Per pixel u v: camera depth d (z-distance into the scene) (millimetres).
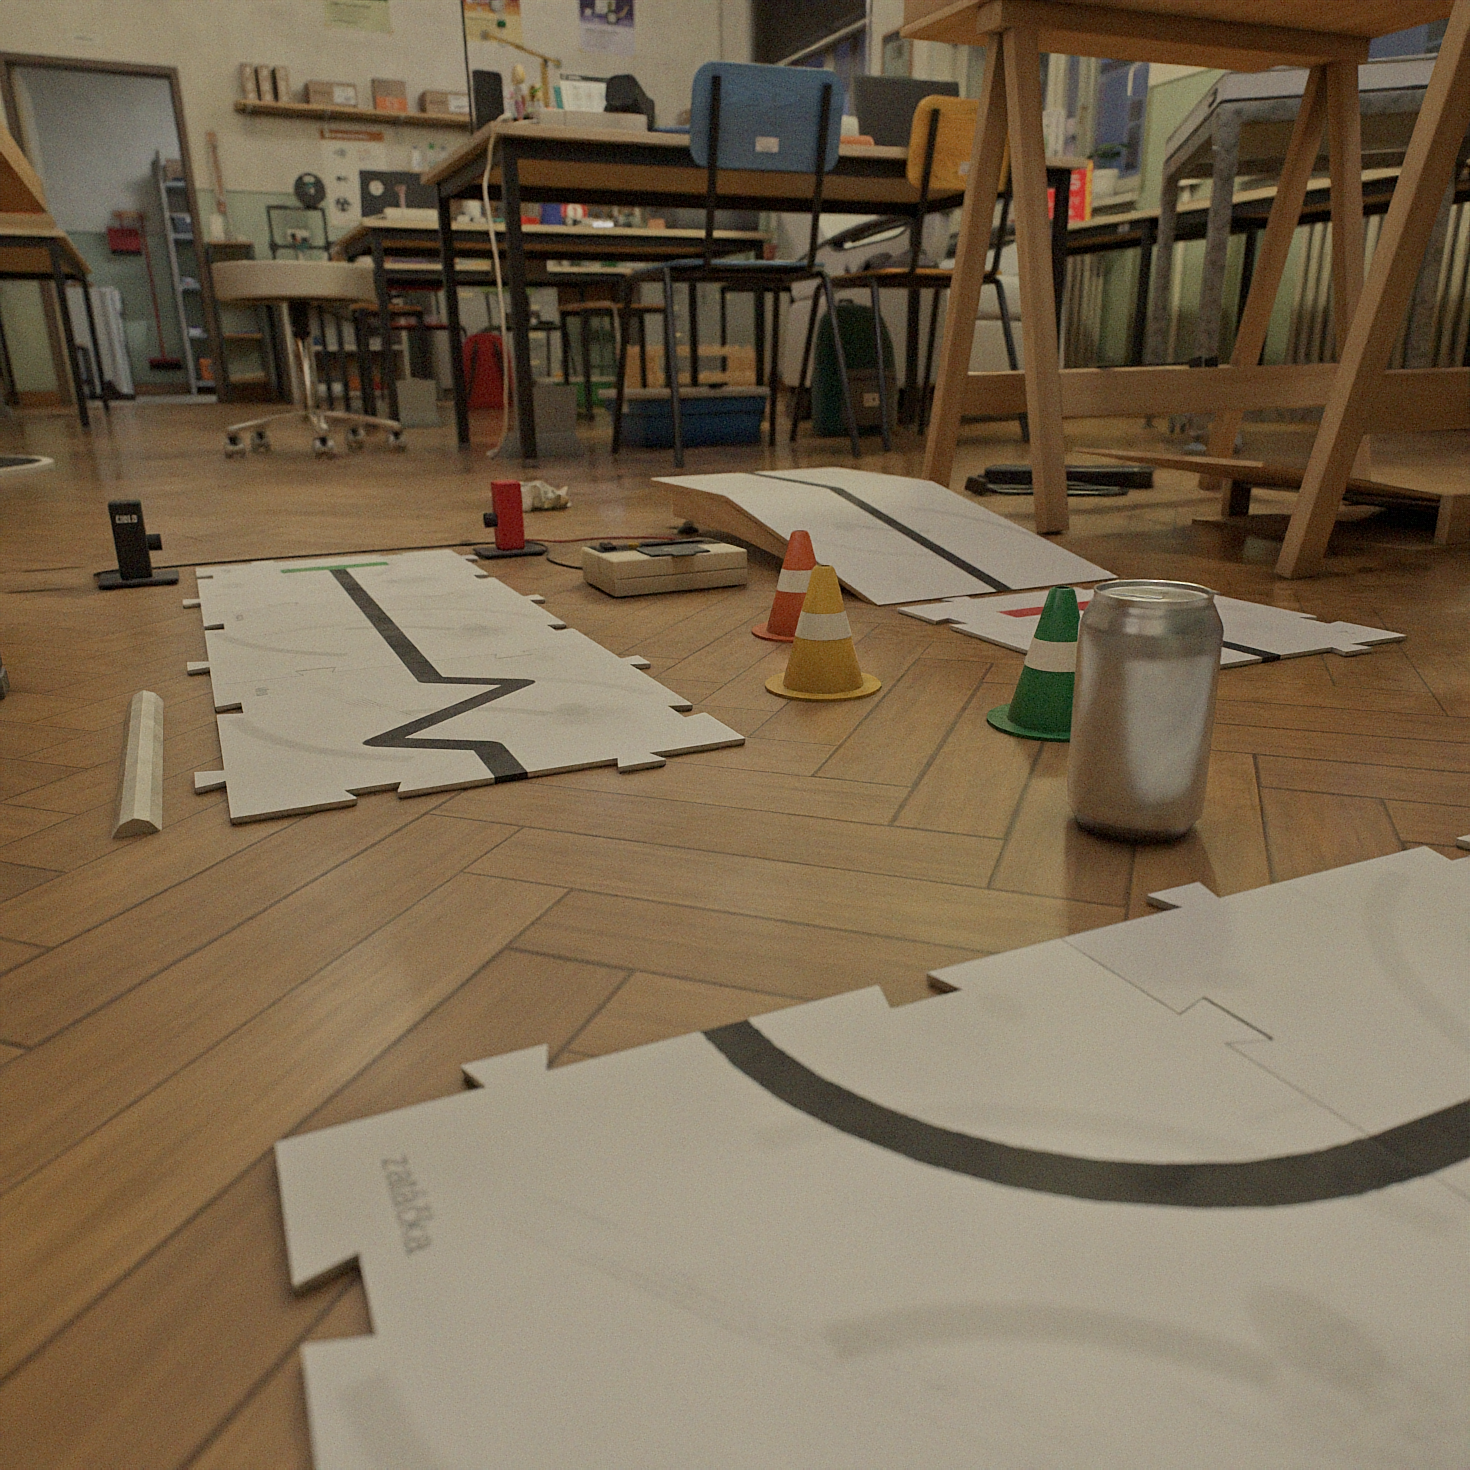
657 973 466
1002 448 3095
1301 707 799
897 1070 392
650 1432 262
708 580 1243
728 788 666
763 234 4749
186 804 656
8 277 5959
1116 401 1621
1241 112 2534
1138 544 1494
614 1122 368
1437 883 523
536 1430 263
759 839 594
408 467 2824
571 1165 348
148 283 10515
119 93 10078
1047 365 1569
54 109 9928
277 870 568
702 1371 277
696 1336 287
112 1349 293
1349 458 1196
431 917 516
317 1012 442
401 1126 368
